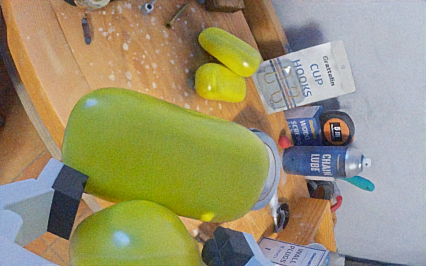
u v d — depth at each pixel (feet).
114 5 0.792
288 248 1.262
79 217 3.171
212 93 1.021
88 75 0.750
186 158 0.304
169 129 0.289
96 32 0.755
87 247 0.210
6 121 2.382
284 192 1.614
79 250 0.210
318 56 1.194
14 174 2.469
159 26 0.944
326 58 1.186
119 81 0.836
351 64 1.587
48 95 0.651
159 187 0.300
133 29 0.862
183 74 1.040
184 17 1.033
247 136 0.349
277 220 1.564
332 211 2.316
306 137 1.632
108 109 0.263
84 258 0.203
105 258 0.202
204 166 0.316
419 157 1.574
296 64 1.254
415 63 1.235
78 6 0.689
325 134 1.545
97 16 0.749
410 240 2.050
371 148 1.864
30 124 2.663
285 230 1.573
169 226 0.242
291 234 1.520
